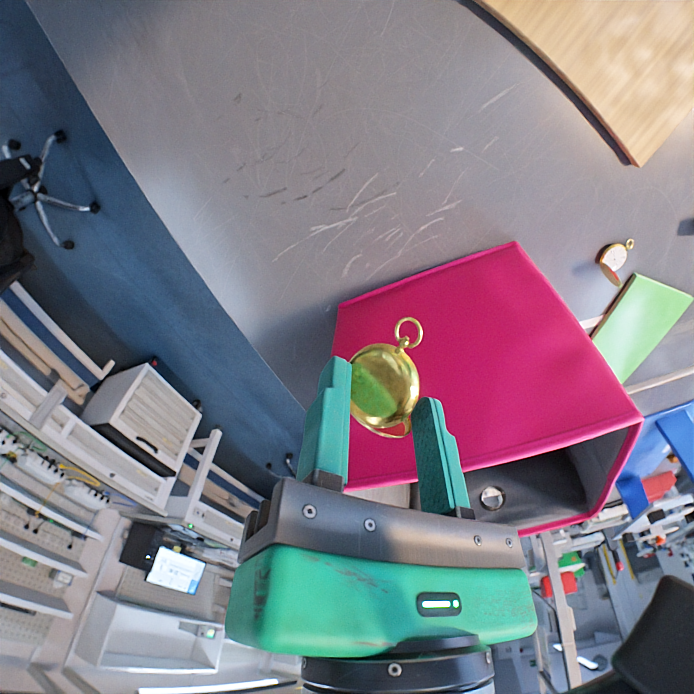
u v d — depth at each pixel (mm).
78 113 876
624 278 381
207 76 257
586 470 316
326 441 119
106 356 1893
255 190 347
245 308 470
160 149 309
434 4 205
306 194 350
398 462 231
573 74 218
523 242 367
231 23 221
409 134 296
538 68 231
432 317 337
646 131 236
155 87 260
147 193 347
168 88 262
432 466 150
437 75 252
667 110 215
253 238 391
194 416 1999
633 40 181
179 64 245
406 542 89
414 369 153
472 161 309
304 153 317
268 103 279
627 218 321
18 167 726
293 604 60
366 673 56
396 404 151
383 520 91
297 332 496
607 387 185
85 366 1726
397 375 153
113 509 1778
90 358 1929
